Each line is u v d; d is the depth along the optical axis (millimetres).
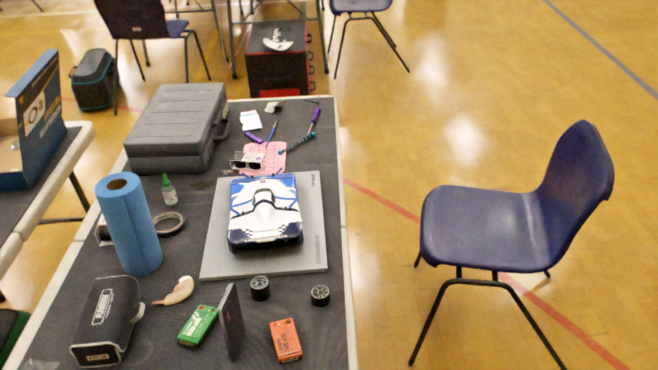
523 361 1885
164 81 3948
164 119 1633
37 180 1592
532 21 4635
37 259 2427
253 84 3100
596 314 2039
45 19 5263
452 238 1736
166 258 1292
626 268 2225
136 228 1176
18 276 2342
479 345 1947
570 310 2059
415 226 2500
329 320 1117
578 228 1499
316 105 1906
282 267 1233
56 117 1732
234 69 3891
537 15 4752
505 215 1840
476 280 1630
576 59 3950
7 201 1512
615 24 4492
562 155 1737
